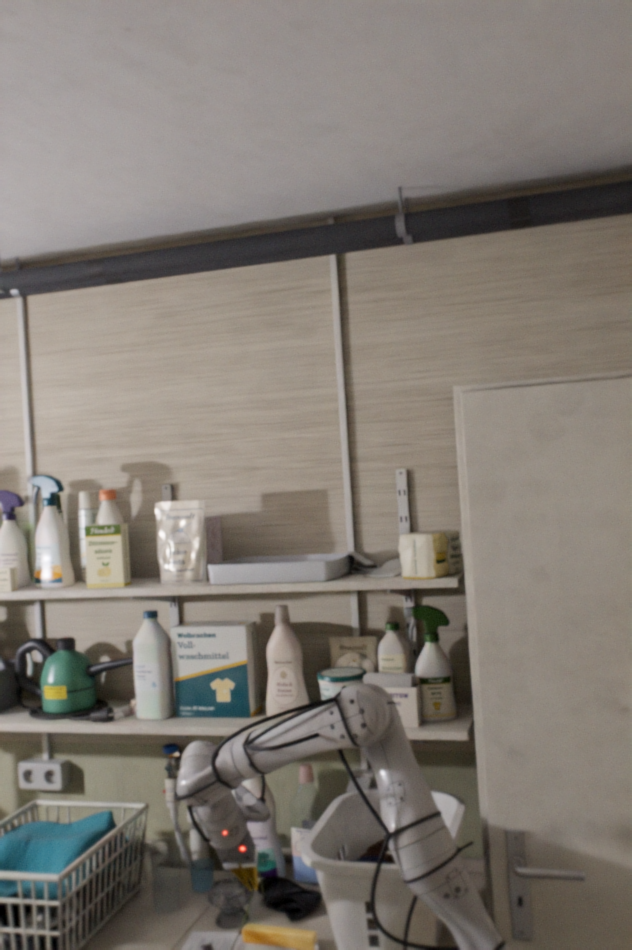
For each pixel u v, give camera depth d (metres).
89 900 2.068
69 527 2.452
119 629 2.411
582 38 1.389
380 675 1.985
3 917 1.937
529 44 1.397
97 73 1.405
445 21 1.311
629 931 1.778
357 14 1.276
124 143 1.689
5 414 2.506
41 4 1.201
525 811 1.827
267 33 1.314
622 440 1.778
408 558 1.941
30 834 2.090
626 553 1.777
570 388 1.802
